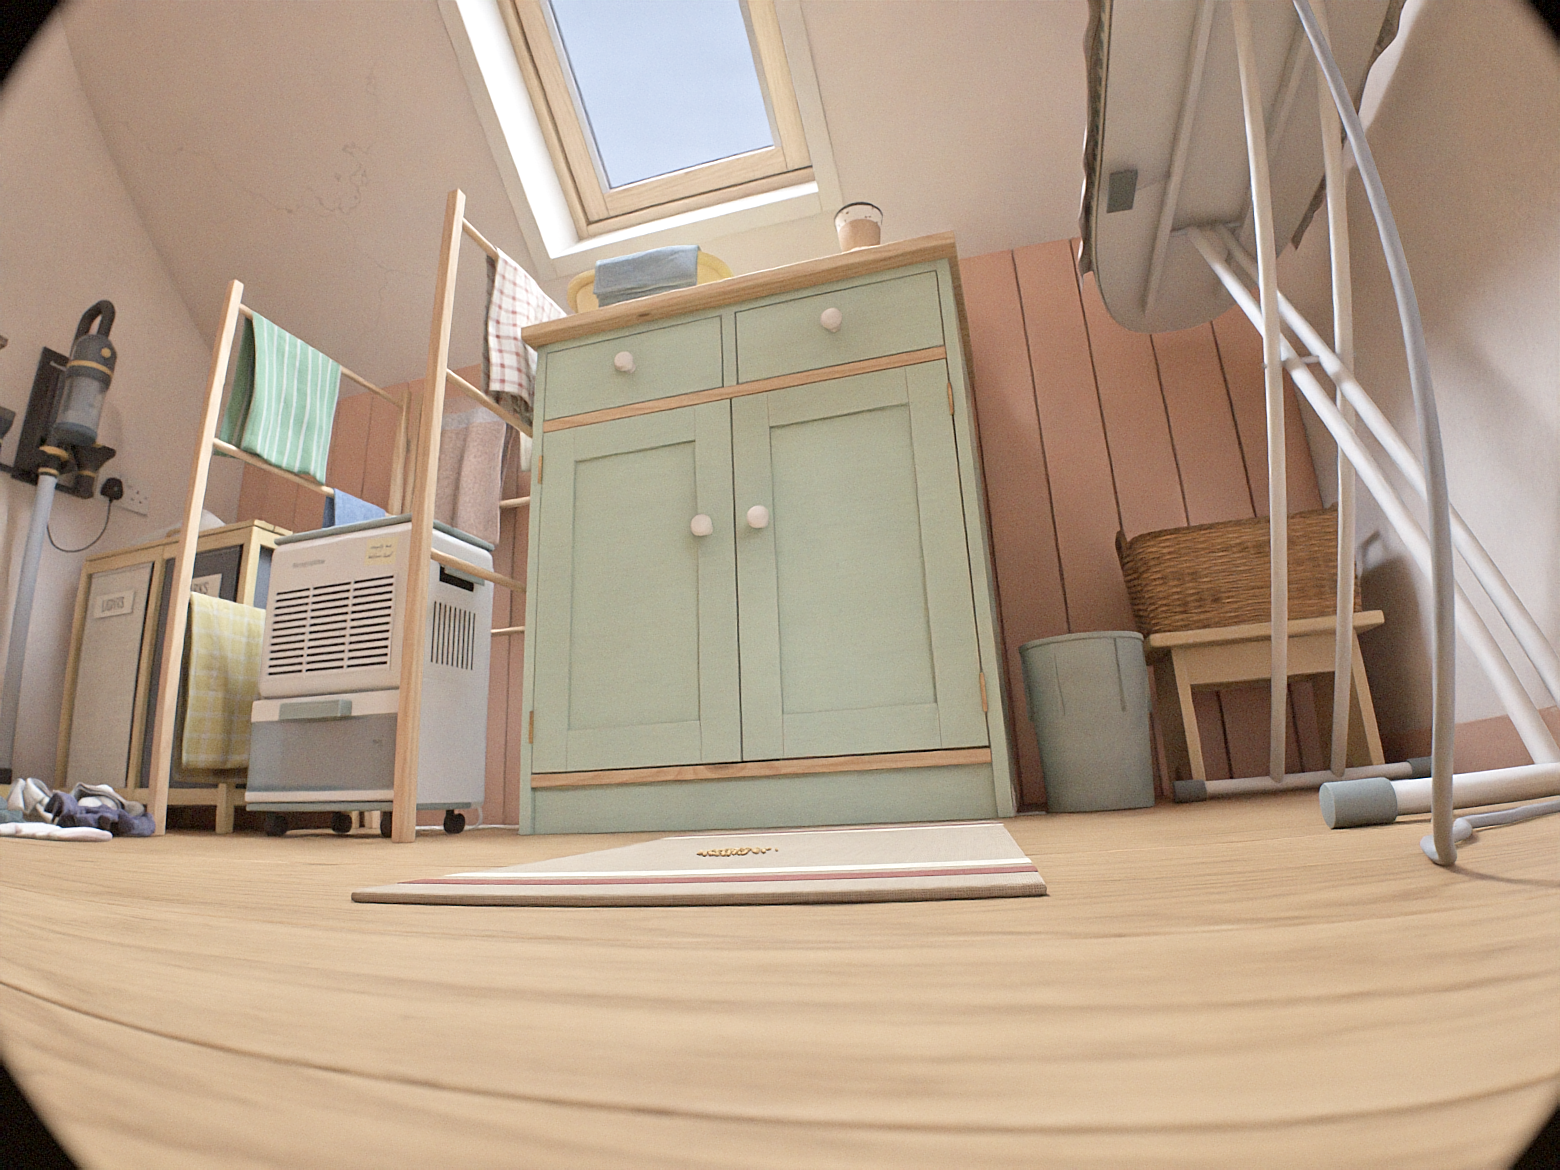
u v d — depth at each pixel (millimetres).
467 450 1855
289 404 1592
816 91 1602
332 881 521
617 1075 142
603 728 1234
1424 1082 103
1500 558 880
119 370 1893
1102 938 246
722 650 1210
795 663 1181
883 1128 117
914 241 1248
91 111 1796
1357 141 347
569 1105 131
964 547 1144
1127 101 985
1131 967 201
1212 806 943
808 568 1212
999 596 1561
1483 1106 89
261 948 266
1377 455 1184
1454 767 1015
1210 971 188
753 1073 141
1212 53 906
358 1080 136
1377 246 1074
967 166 1650
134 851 789
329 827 1821
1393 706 1221
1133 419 1569
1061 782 1088
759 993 202
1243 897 288
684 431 1322
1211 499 1491
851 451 1239
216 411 1425
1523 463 810
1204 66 926
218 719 1335
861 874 407
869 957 239
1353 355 874
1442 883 260
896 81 1578
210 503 2138
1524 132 687
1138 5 844
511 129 1759
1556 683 514
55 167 1706
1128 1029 151
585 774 1224
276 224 1928
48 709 1638
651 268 1459
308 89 1727
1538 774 469
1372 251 1092
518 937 300
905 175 1679
